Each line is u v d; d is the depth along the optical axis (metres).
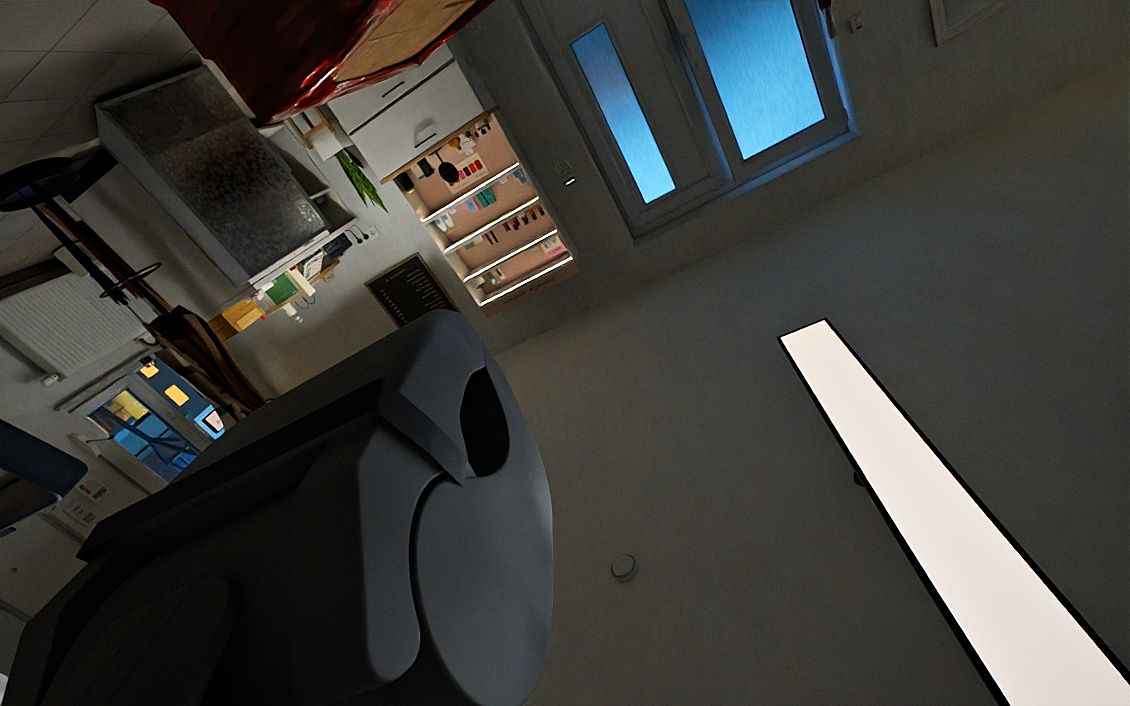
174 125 2.197
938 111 3.335
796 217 3.715
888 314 2.399
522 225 3.953
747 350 2.743
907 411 1.922
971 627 0.854
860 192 3.514
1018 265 2.227
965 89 3.262
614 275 4.121
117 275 2.599
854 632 1.435
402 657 0.068
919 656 1.320
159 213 2.665
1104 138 2.625
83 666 0.080
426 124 3.266
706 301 3.408
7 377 3.314
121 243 2.777
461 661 0.078
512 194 3.836
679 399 2.709
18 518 1.083
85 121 2.162
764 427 2.233
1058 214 2.354
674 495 2.188
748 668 1.500
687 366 2.916
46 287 3.586
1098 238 2.124
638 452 2.537
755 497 1.966
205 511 0.102
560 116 3.547
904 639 1.364
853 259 2.911
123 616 0.087
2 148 1.983
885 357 2.194
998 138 3.150
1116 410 1.557
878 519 1.654
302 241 2.527
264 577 0.076
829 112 3.452
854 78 3.280
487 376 0.155
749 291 3.224
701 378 2.756
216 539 0.092
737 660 1.532
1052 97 3.210
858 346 2.332
